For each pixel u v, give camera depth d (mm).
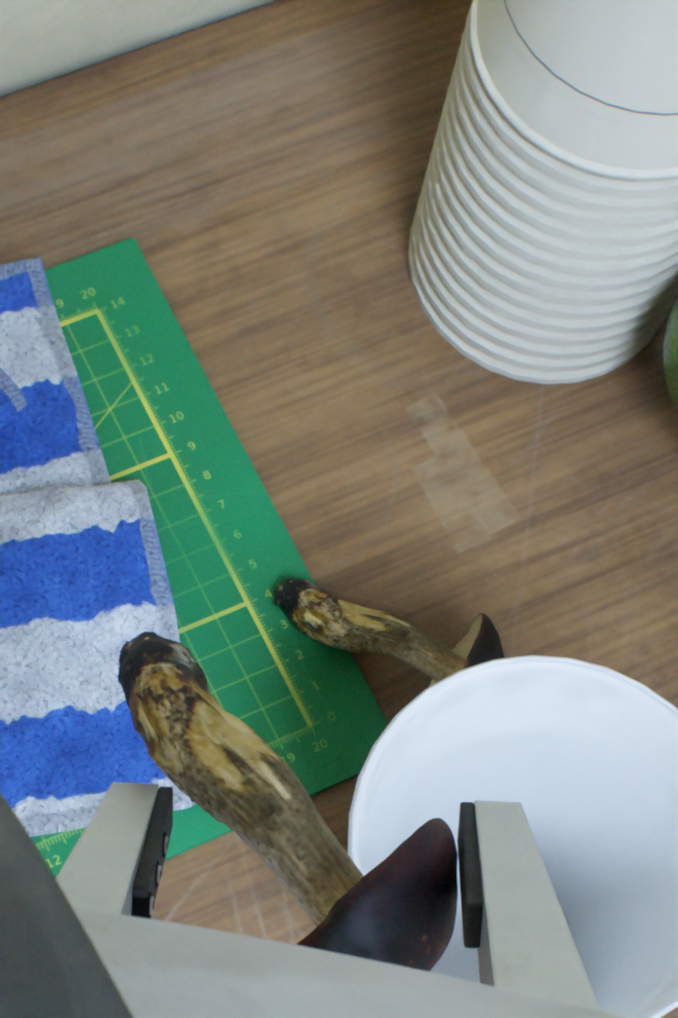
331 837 276
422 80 638
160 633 566
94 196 615
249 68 633
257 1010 61
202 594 581
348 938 261
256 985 63
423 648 561
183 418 595
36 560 564
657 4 465
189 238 615
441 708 475
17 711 557
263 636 579
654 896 507
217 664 575
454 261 584
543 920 249
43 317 594
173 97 627
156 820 276
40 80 629
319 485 597
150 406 595
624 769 498
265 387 604
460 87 538
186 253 613
